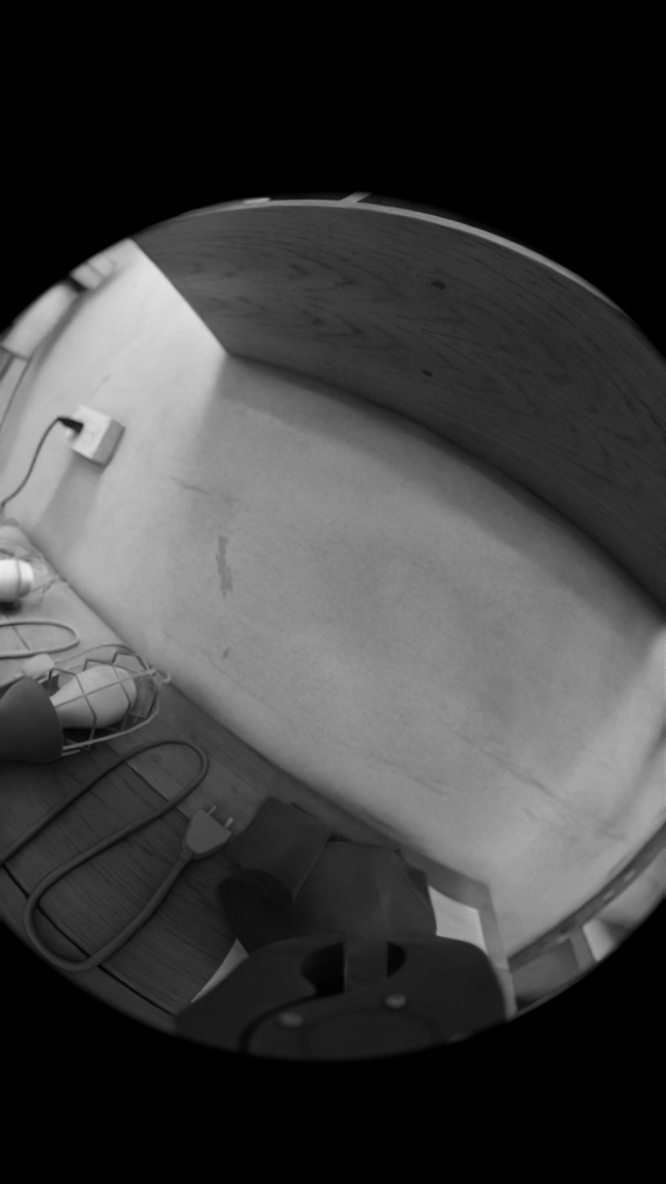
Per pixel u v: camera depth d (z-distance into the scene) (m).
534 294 0.087
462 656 0.323
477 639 0.317
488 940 0.233
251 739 0.386
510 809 0.323
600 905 0.271
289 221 0.099
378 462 0.321
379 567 0.333
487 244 0.071
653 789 0.271
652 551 0.202
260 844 0.247
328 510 0.338
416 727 0.340
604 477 0.183
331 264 0.135
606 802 0.292
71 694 0.212
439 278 0.113
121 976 0.091
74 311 0.413
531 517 0.291
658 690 0.267
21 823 0.134
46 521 0.446
